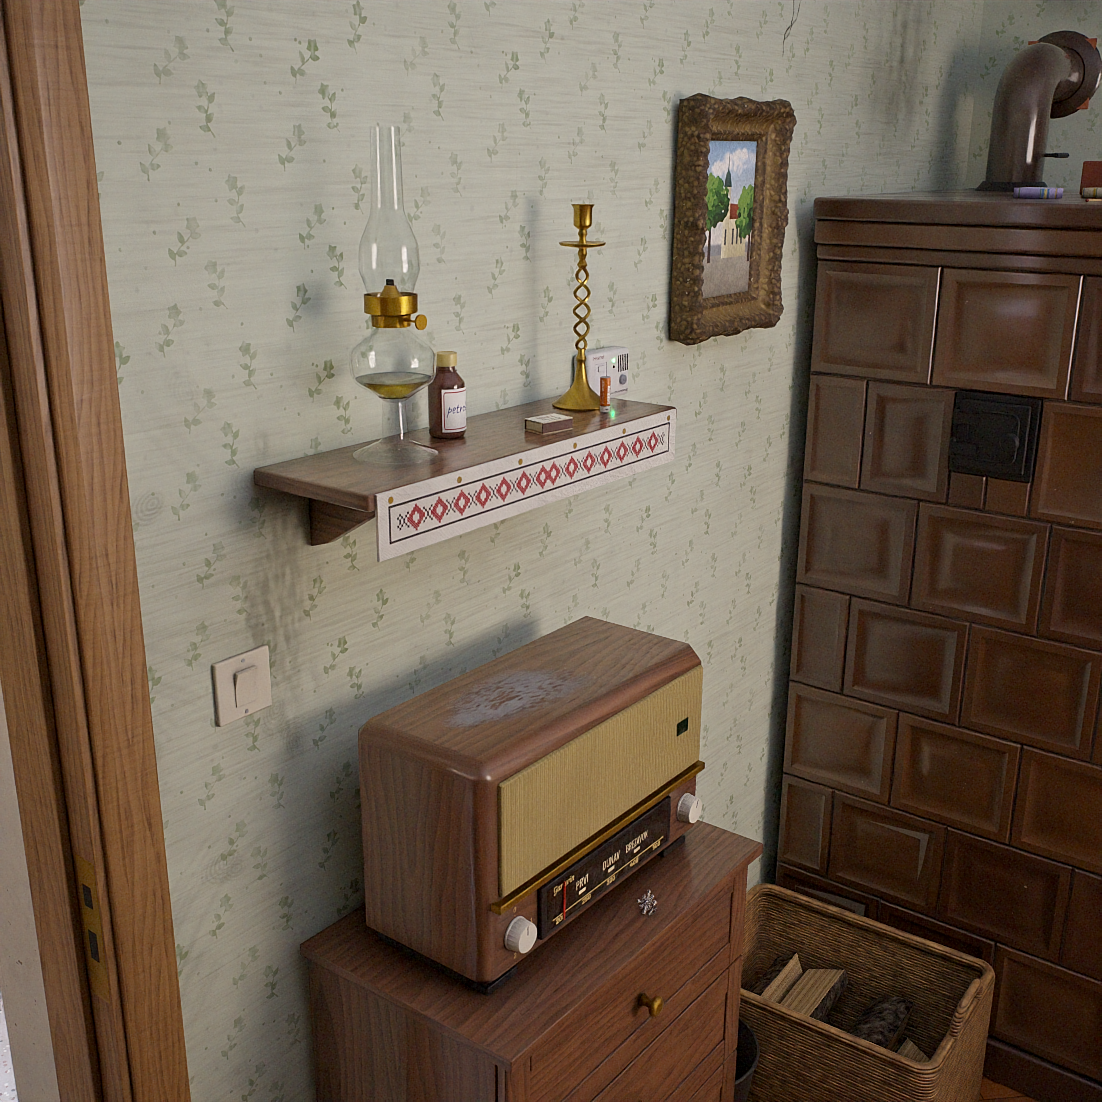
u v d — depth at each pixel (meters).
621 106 1.873
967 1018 2.295
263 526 1.473
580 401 1.766
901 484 2.395
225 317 1.372
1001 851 2.449
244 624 1.478
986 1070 2.576
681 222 2.015
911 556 2.418
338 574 1.587
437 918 1.518
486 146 1.654
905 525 2.408
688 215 2.006
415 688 1.750
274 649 1.524
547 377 1.855
